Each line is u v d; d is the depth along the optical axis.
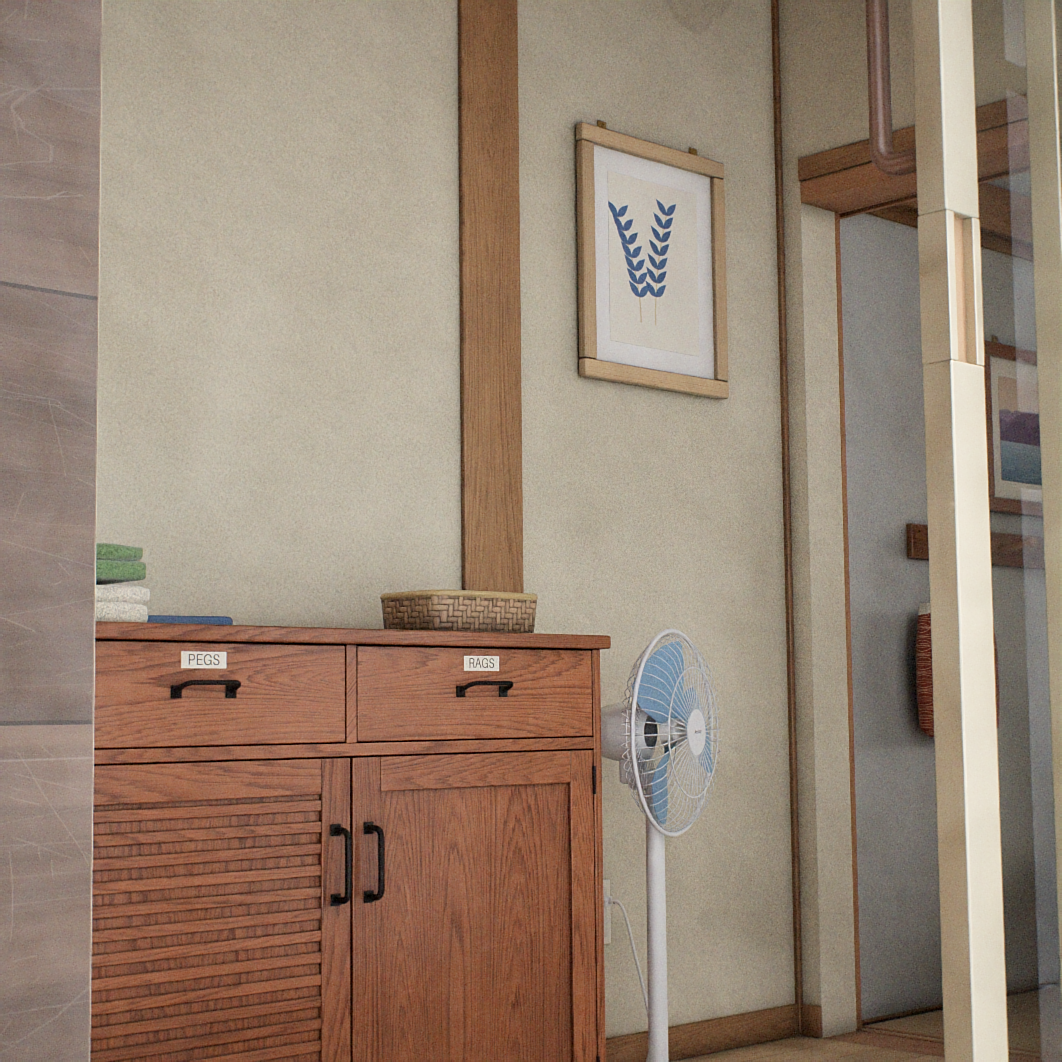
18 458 0.736
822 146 4.057
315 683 2.646
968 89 1.404
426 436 3.374
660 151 3.841
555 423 3.604
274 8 3.212
